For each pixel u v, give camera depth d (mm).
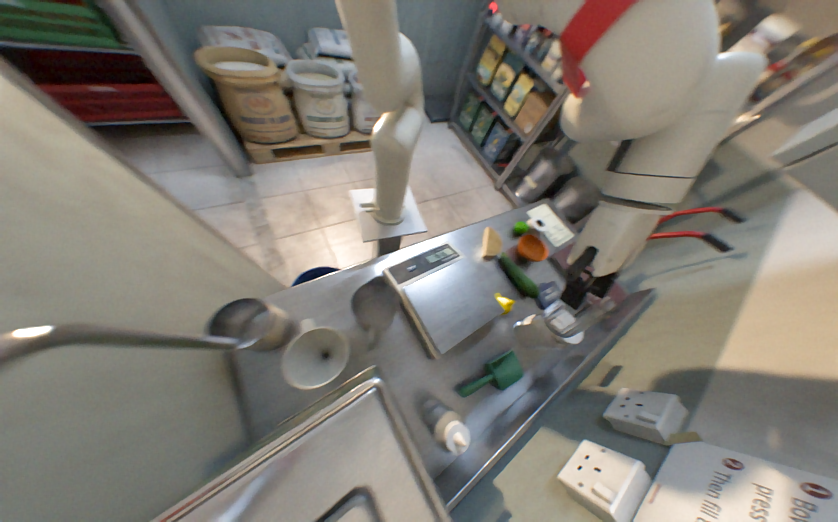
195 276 477
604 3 141
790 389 293
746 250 758
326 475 179
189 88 1072
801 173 213
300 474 175
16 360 79
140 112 1387
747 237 863
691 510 230
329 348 448
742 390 324
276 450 180
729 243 904
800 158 211
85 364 235
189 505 157
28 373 195
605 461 302
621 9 138
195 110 1152
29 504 168
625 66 153
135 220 383
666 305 690
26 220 239
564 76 213
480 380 534
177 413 309
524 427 463
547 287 750
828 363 298
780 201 1071
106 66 1409
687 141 202
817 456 224
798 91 1009
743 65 172
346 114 1720
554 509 307
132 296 319
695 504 232
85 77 1406
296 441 184
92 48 1099
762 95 955
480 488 406
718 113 189
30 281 221
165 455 272
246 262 788
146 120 1416
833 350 310
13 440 173
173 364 336
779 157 220
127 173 413
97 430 222
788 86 840
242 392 463
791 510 196
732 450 264
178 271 433
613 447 346
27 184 254
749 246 776
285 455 178
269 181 1617
